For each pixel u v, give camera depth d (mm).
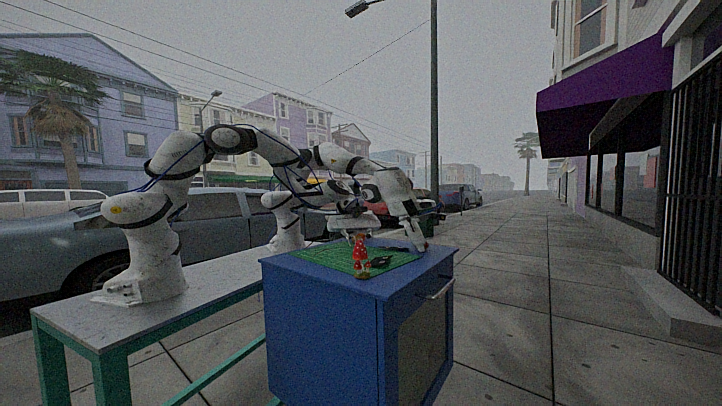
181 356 1379
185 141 650
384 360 420
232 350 1424
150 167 640
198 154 680
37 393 1136
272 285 619
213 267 939
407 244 779
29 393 1137
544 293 2125
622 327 1590
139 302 627
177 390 1140
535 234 4862
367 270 490
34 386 1178
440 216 668
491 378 1180
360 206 826
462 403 1045
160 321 545
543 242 4130
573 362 1279
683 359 1287
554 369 1234
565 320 1686
